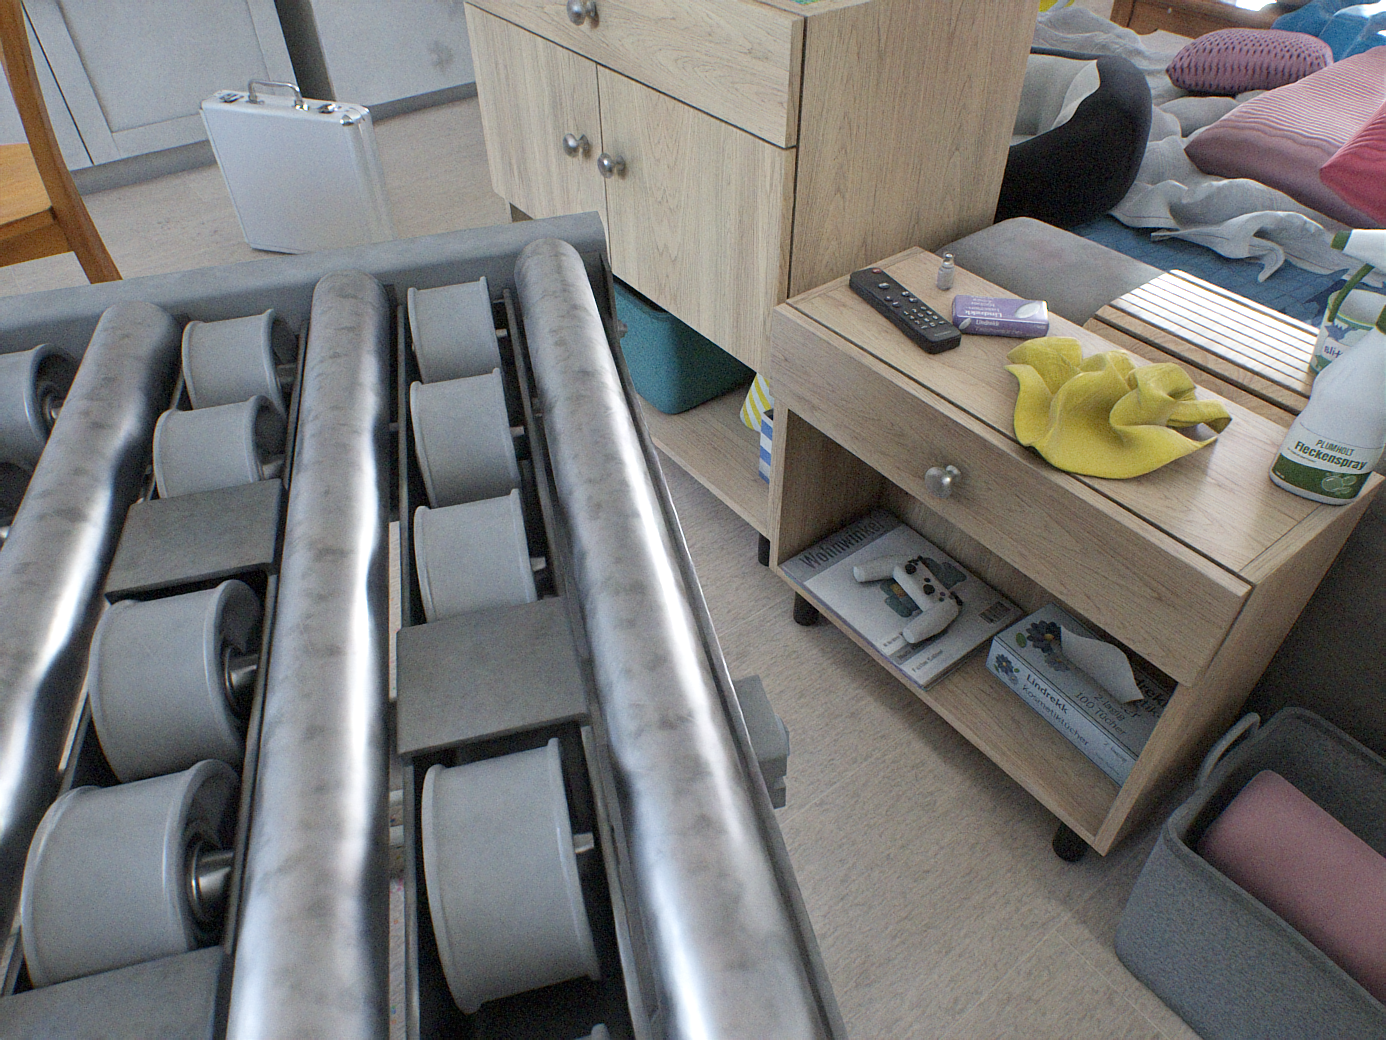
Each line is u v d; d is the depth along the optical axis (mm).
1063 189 1483
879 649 1302
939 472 989
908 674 1271
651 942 373
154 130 2669
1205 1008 1025
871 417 1083
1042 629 1266
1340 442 836
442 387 634
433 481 613
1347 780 1052
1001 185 1492
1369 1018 840
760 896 372
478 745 551
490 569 520
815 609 1484
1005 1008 1086
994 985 1104
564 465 575
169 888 389
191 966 376
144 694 472
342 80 2926
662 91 1206
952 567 1414
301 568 508
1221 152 1637
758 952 352
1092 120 1469
